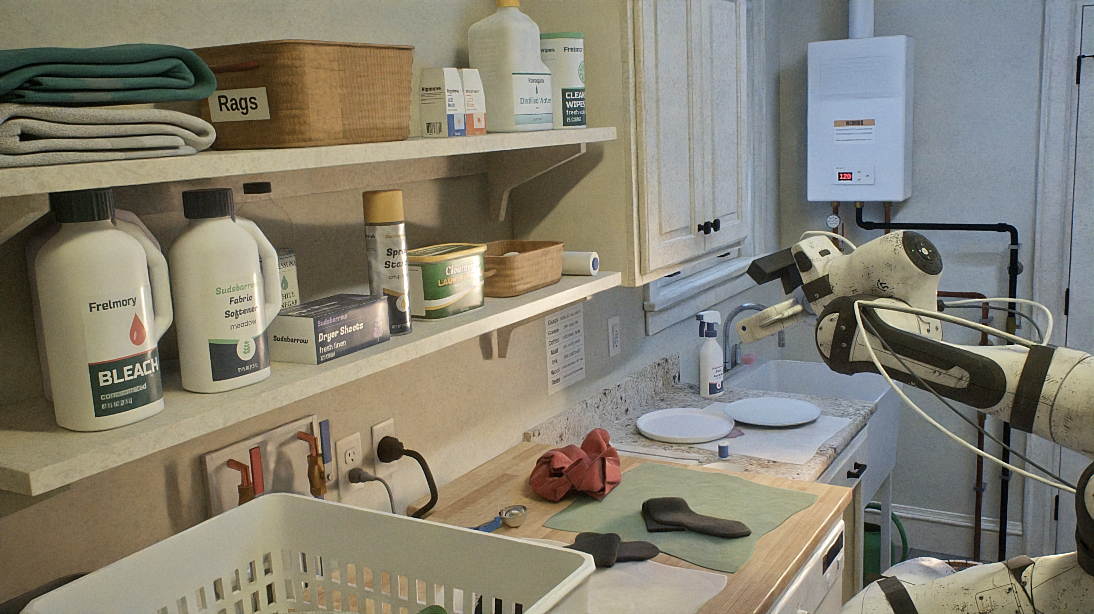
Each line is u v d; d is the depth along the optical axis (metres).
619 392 2.954
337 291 1.936
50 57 1.119
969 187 3.820
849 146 3.843
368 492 2.047
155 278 1.333
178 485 1.640
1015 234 3.688
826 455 2.577
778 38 4.060
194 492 1.669
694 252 2.545
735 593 1.698
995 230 3.710
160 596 1.373
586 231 2.351
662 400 3.132
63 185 1.109
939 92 3.812
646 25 2.237
